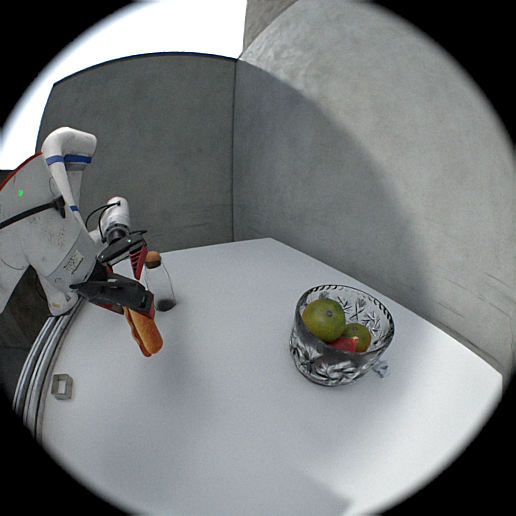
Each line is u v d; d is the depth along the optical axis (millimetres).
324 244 903
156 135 1303
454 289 276
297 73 610
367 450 87
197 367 288
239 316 454
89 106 603
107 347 273
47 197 51
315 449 122
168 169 1551
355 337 224
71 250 89
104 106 742
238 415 196
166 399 203
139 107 1016
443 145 195
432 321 360
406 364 226
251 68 977
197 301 512
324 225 875
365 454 81
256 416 195
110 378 199
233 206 2092
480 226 150
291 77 669
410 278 468
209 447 131
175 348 328
